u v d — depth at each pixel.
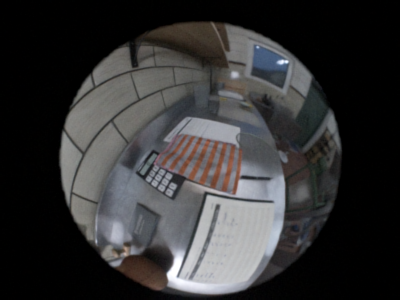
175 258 0.086
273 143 0.293
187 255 0.095
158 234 0.126
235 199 0.177
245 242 0.099
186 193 0.194
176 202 0.180
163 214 0.160
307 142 1.115
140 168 0.205
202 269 0.059
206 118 0.390
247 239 0.103
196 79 0.436
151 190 0.194
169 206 0.173
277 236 0.086
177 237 0.127
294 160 1.230
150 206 0.169
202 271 0.054
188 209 0.171
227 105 0.526
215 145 0.267
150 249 0.092
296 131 0.803
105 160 0.122
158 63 0.125
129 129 0.185
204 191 0.196
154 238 0.117
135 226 0.117
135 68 0.074
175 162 0.215
